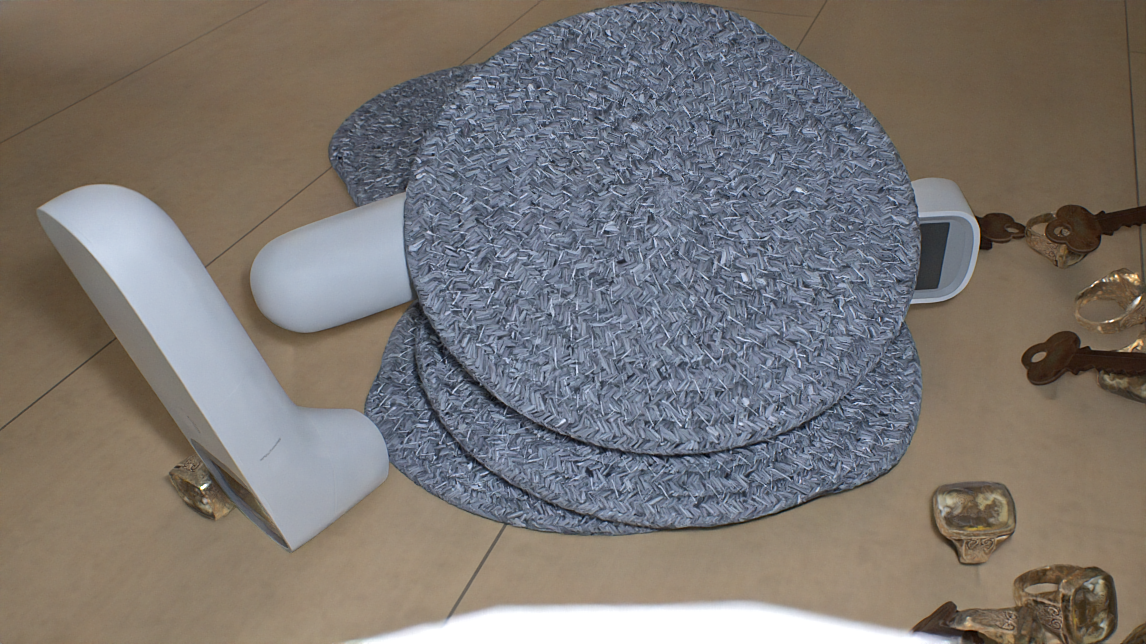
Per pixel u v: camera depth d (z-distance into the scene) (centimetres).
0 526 33.3
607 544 32.0
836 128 36.5
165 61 65.9
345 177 46.7
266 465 28.6
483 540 32.3
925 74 60.9
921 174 50.9
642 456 32.4
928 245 36.6
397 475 34.7
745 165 35.8
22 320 42.8
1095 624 27.9
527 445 32.6
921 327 40.7
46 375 39.7
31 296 44.2
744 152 35.9
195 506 33.1
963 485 30.0
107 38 69.6
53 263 46.3
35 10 74.7
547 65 37.7
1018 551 31.3
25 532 33.1
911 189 35.4
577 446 32.7
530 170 35.4
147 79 63.5
